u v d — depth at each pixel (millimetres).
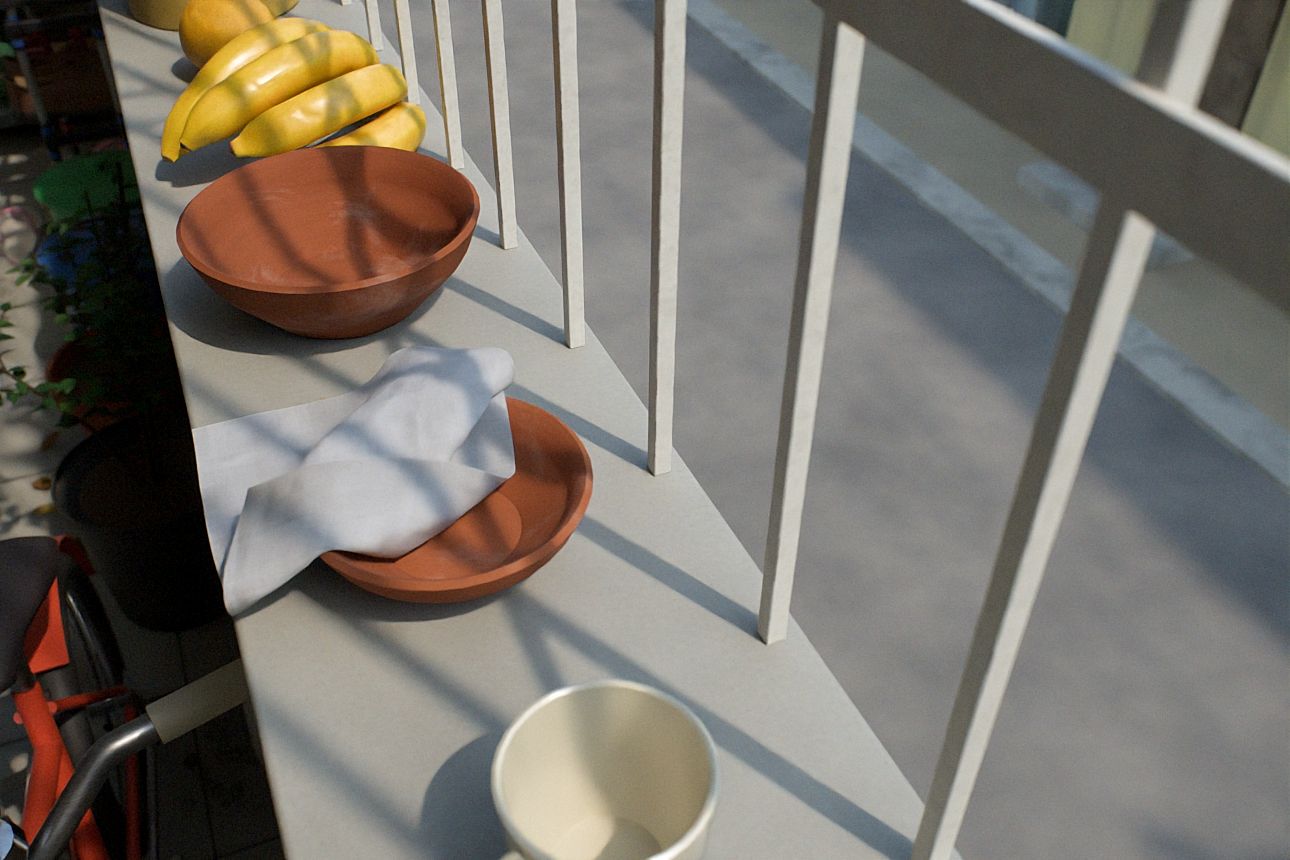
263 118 815
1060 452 308
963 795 411
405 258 768
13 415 2233
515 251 794
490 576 507
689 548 579
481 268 777
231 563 524
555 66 601
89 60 2587
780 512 480
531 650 528
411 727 495
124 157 2401
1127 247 269
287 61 828
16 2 2360
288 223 768
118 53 1050
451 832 458
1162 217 247
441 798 469
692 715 418
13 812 1581
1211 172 232
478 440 597
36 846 799
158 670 1768
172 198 846
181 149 844
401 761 482
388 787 473
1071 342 290
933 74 306
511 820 386
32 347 2404
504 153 752
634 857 444
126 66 1028
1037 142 276
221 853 1537
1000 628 352
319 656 524
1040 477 315
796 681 516
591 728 441
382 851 451
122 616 1850
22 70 2358
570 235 659
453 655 525
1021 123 280
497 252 793
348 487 541
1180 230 243
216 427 645
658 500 605
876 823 463
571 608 548
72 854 1301
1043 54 267
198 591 1783
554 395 672
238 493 604
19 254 2660
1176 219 244
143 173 875
